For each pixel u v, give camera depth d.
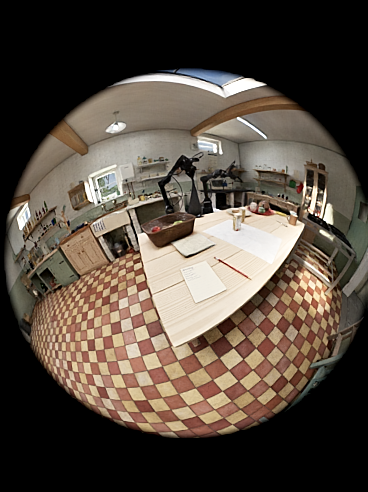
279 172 1.436
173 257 0.458
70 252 1.171
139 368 0.488
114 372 0.379
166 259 0.452
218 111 0.601
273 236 0.514
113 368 0.414
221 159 2.179
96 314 0.900
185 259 0.439
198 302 0.281
